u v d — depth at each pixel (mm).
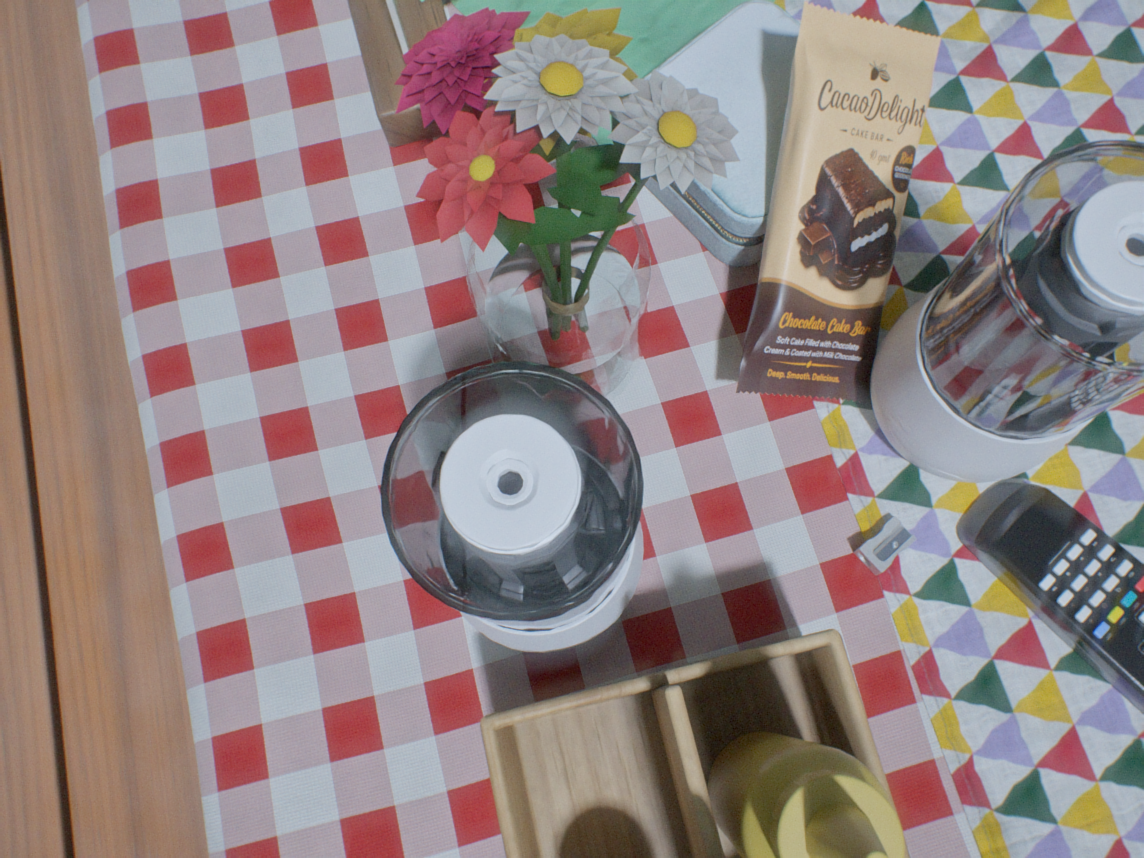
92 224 860
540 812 441
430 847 444
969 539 463
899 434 454
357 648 468
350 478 491
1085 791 441
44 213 864
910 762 448
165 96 551
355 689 463
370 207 532
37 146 883
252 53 561
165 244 525
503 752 394
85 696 751
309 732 457
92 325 834
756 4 496
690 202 498
